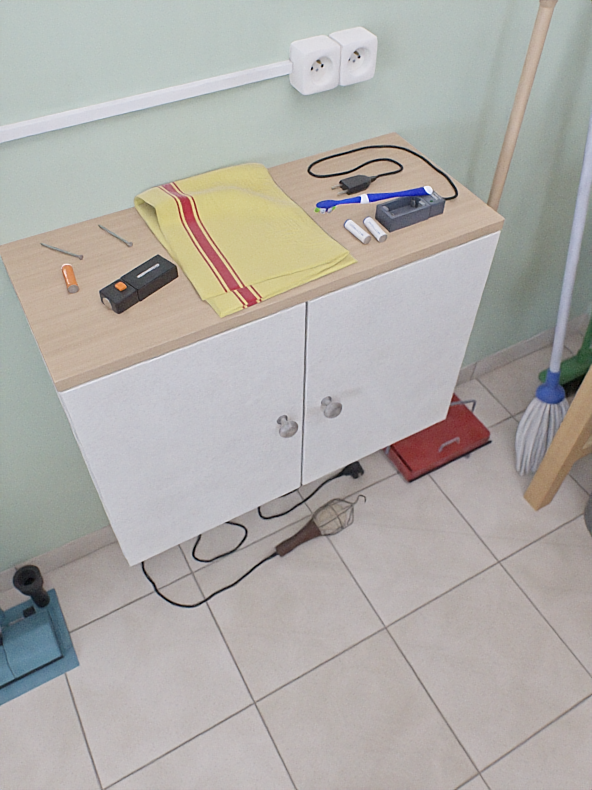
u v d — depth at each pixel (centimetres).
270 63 98.0
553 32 121.4
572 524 168.8
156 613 152.7
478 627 151.3
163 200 97.8
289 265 93.1
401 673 144.6
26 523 142.7
